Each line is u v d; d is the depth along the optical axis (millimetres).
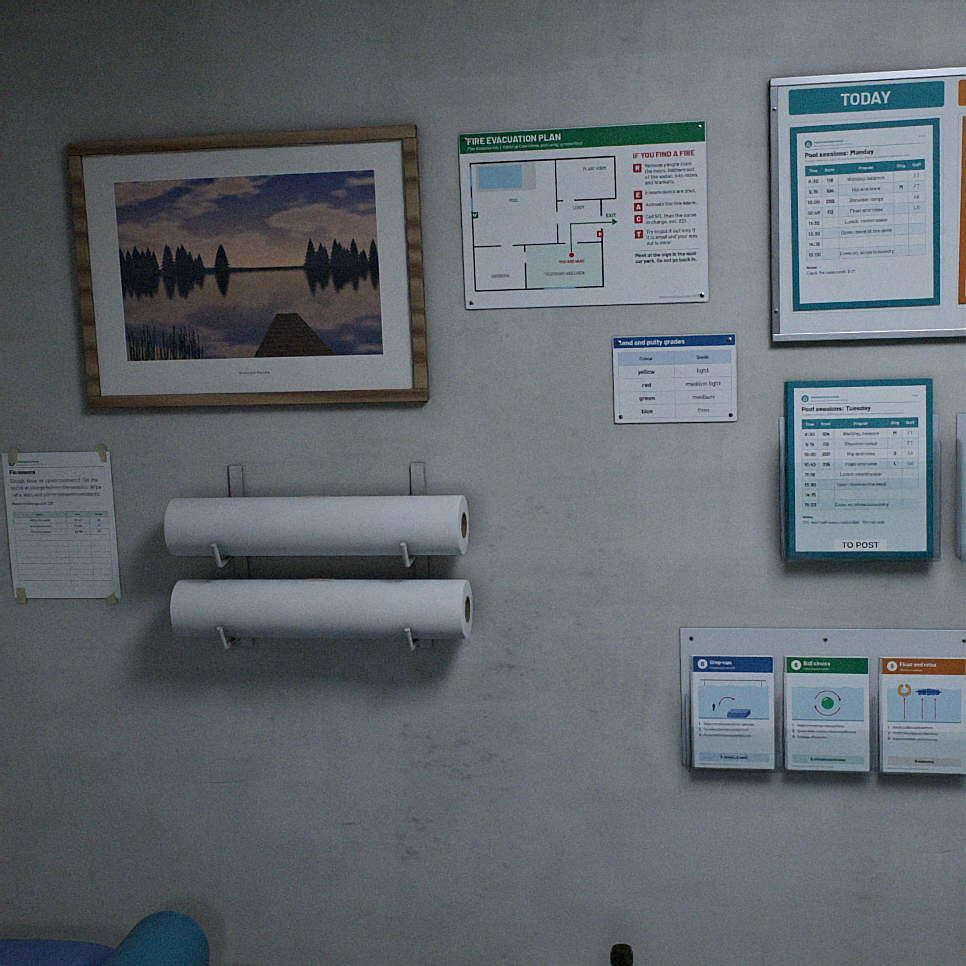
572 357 2607
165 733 2857
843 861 2664
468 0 2543
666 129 2516
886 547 2506
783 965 2714
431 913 2819
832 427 2532
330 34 2593
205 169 2660
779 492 2581
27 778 2924
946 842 2626
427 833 2795
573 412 2622
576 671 2695
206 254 2684
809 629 2606
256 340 2693
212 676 2822
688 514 2615
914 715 2582
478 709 2739
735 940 2722
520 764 2742
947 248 2456
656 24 2496
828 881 2674
